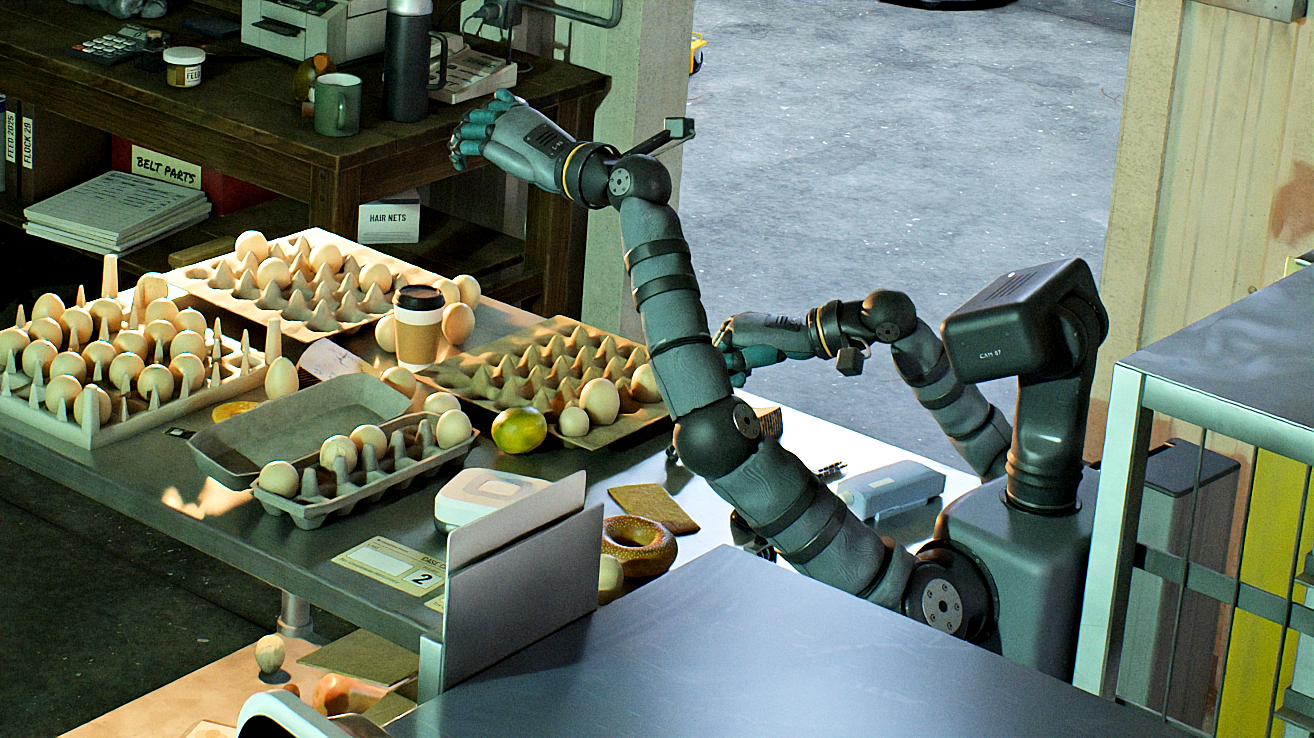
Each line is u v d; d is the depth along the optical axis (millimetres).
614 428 3279
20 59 5030
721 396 2500
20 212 5220
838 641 1496
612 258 5210
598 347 3548
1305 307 2037
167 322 3407
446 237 5241
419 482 3152
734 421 2486
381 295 3621
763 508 2504
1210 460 2590
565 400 3350
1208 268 4438
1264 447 1846
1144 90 4422
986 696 1448
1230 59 4342
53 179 5285
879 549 2547
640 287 2548
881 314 3002
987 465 3086
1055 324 2602
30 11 5256
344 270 3711
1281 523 2266
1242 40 4322
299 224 5257
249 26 5075
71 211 5100
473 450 3245
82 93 5004
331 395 3284
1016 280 2682
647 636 1487
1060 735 1415
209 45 5117
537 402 3316
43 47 5035
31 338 3375
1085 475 2762
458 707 1402
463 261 5124
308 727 1070
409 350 3430
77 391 3219
